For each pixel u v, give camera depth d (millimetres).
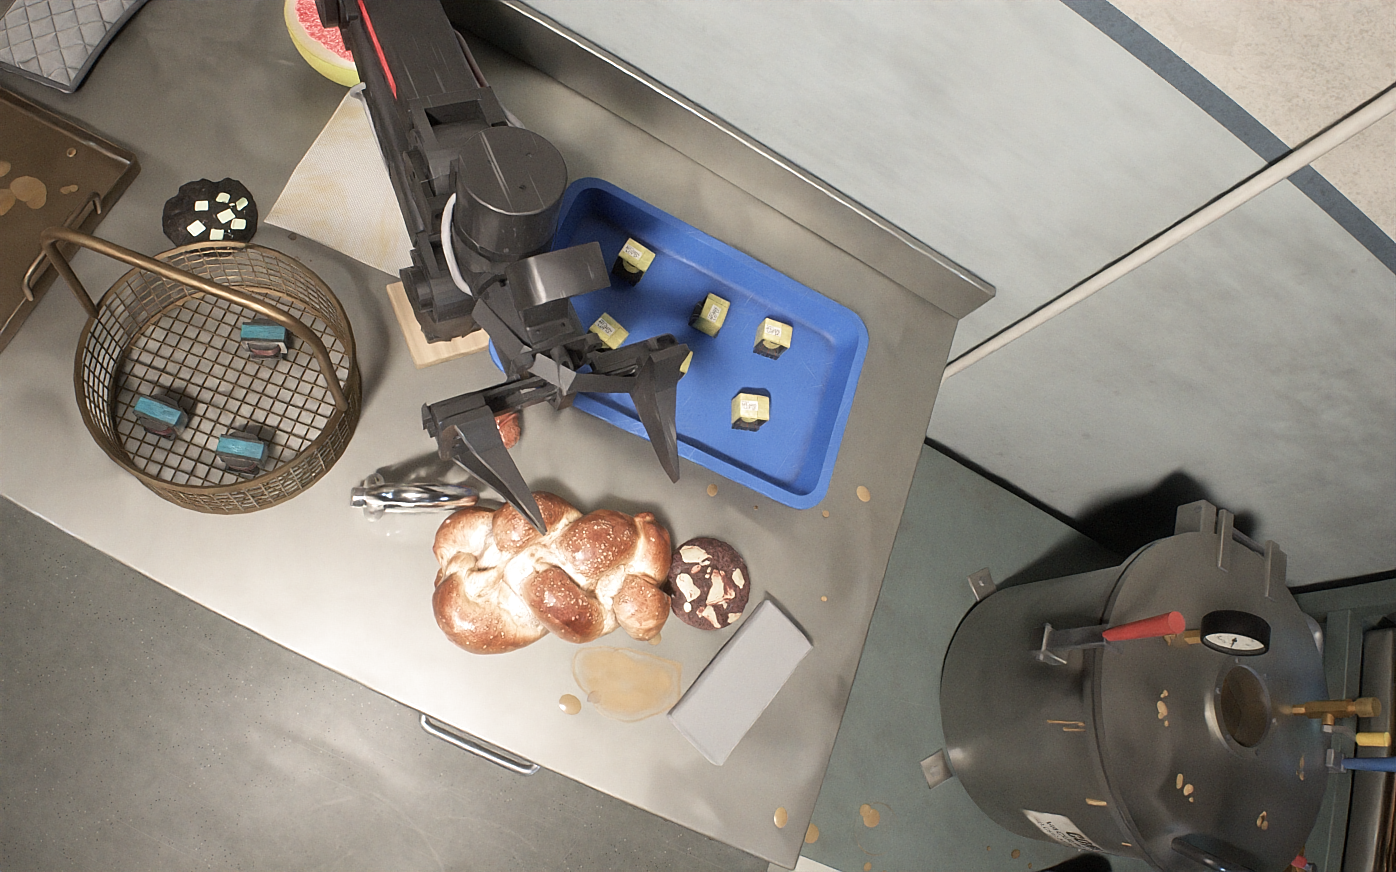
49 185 669
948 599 1141
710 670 728
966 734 1005
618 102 890
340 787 1282
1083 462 1228
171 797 1188
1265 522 1168
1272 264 777
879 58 764
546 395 487
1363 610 1117
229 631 1296
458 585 647
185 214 703
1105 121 724
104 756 1171
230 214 718
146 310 651
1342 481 1013
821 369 895
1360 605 1114
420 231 624
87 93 708
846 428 884
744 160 894
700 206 910
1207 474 1126
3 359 617
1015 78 724
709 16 796
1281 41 589
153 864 1148
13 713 1139
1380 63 563
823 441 842
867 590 831
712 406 833
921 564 1144
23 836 1088
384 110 617
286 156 760
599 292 829
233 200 724
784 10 757
